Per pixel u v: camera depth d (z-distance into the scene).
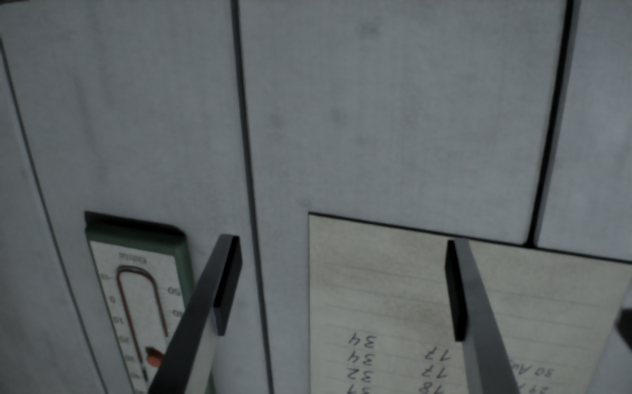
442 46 0.329
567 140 0.336
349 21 0.335
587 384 0.422
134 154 0.426
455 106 0.345
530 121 0.337
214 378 0.536
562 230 0.366
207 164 0.413
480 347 0.145
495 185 0.363
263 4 0.343
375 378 0.475
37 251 0.514
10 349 0.617
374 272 0.419
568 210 0.358
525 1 0.303
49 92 0.419
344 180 0.391
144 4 0.363
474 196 0.371
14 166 0.468
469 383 0.150
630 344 0.397
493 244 0.382
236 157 0.404
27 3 0.384
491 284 0.398
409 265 0.408
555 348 0.412
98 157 0.437
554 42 0.310
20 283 0.547
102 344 0.559
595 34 0.301
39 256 0.517
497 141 0.348
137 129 0.414
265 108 0.379
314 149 0.385
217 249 0.182
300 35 0.348
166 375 0.140
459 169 0.365
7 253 0.529
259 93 0.374
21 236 0.510
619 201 0.346
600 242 0.363
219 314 0.164
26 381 0.644
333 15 0.336
